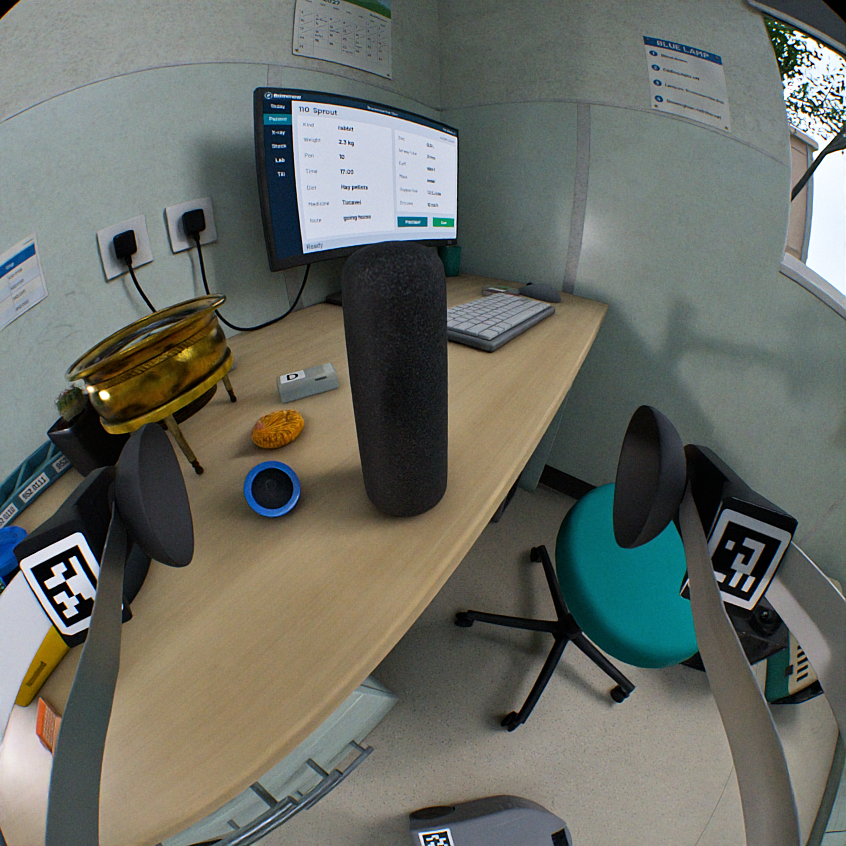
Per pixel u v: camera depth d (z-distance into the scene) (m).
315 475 0.195
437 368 0.116
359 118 0.314
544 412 0.250
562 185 0.539
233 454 0.212
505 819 0.236
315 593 0.132
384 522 0.166
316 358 0.345
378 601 0.130
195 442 0.224
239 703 0.083
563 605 0.655
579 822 0.231
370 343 0.102
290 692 0.092
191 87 0.144
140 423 0.144
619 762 0.348
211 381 0.180
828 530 0.327
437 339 0.108
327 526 0.164
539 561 0.853
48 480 0.162
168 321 0.198
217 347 0.184
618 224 0.519
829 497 0.321
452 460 0.205
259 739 0.072
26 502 0.134
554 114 0.412
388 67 0.351
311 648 0.110
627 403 0.764
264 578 0.136
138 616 0.103
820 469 0.344
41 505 0.143
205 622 0.111
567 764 0.388
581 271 0.653
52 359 0.206
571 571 0.356
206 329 0.170
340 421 0.243
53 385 0.219
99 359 0.151
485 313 0.431
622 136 0.360
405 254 0.087
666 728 0.377
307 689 0.094
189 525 0.075
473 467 0.200
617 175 0.439
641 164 0.382
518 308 0.457
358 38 0.244
